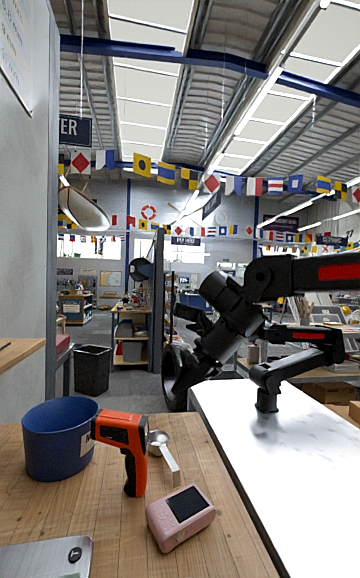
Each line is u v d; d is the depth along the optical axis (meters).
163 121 7.552
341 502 0.434
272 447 0.577
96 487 0.457
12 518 0.393
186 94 6.531
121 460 0.529
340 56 5.274
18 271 0.755
